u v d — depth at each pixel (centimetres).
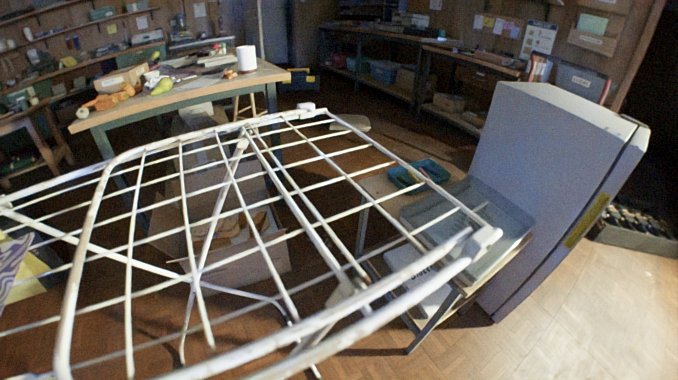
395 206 69.1
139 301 91.4
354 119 239.4
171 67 129.1
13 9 160.3
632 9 88.3
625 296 84.9
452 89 262.8
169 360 73.9
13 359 55.6
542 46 157.1
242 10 334.0
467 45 223.9
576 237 53.5
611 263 103.1
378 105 289.0
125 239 119.2
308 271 111.3
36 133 133.1
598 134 42.4
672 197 157.1
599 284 93.8
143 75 99.0
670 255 96.9
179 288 99.5
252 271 100.3
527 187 65.2
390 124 243.9
